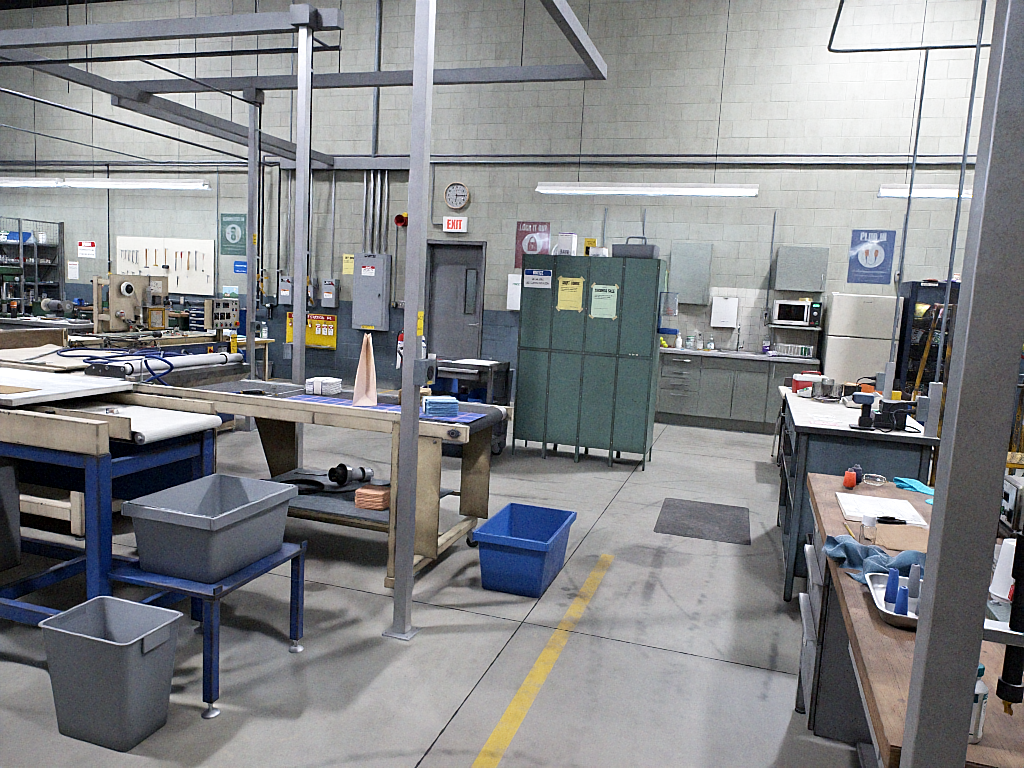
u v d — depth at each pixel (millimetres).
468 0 9868
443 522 4862
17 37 5568
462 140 10084
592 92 9498
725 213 9156
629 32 9288
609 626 3471
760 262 9089
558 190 8598
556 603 3695
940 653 936
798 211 8903
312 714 2640
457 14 9932
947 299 3550
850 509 2295
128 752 2377
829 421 3930
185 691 2740
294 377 5072
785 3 8724
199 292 11594
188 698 2696
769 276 9054
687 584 4035
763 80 8878
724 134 9069
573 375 6711
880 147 8573
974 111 8258
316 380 4338
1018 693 929
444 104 10111
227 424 7257
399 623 3264
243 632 3217
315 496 4193
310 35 4830
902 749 1010
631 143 9414
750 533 4987
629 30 9286
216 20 5038
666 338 9513
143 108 7745
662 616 3612
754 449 7855
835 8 8572
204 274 11532
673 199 9326
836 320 8214
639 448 6595
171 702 2666
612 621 3526
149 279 6759
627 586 3961
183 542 2611
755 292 9133
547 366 6776
